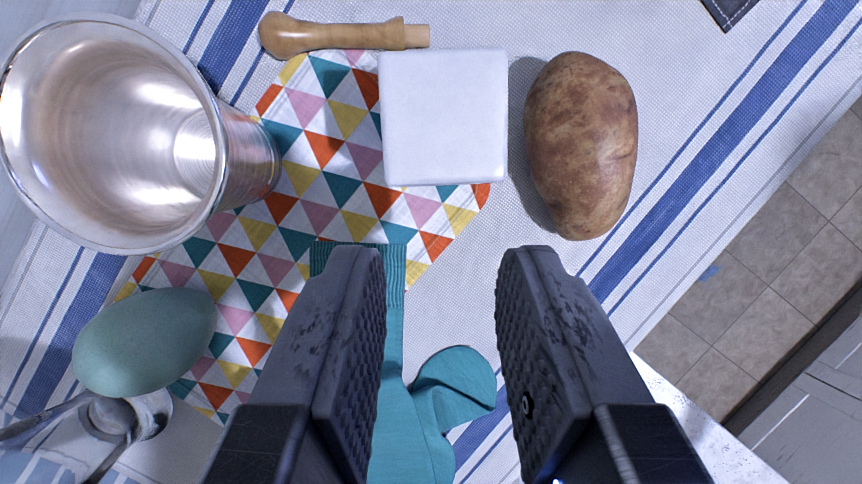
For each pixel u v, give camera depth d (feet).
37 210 0.402
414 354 0.767
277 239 0.696
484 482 0.840
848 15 0.633
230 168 0.462
